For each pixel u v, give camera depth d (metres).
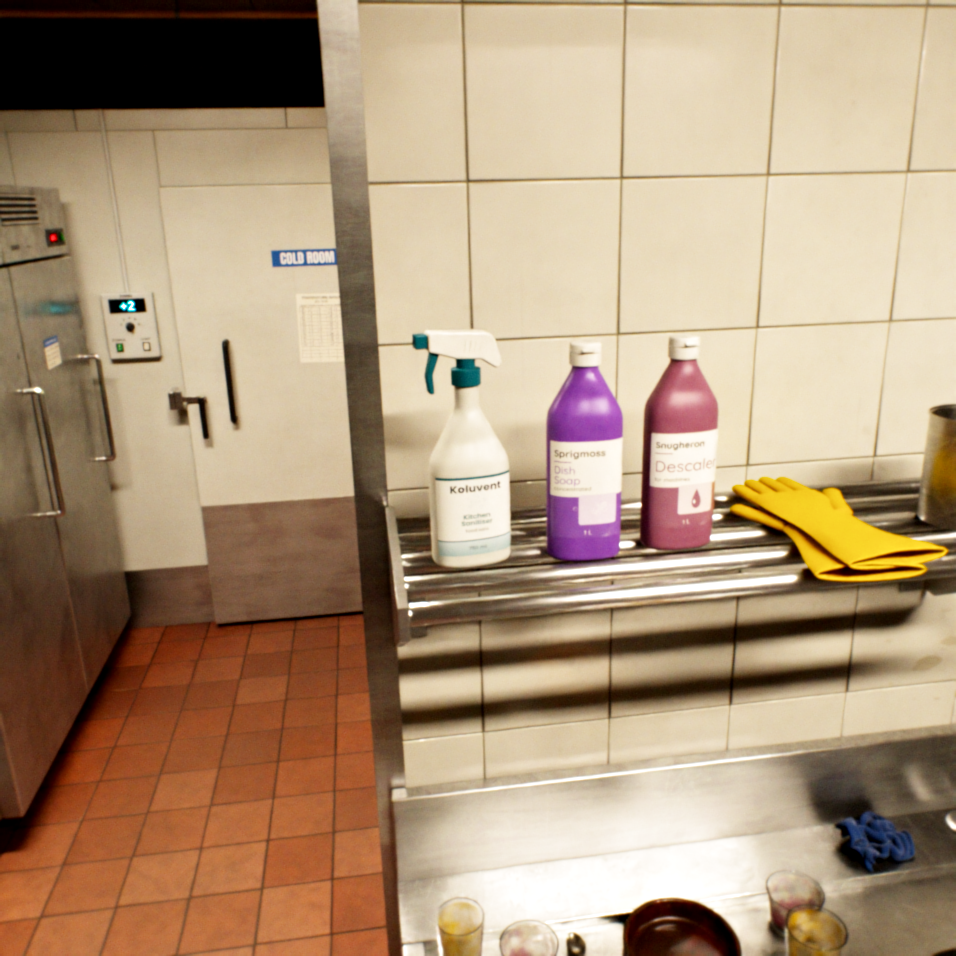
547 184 1.114
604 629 1.324
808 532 1.035
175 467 3.947
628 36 1.076
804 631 1.380
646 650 1.346
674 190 1.141
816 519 1.060
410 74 1.051
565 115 1.093
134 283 3.687
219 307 3.691
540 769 1.382
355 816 2.833
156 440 3.898
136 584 4.082
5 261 2.833
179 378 3.833
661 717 1.388
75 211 3.570
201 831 2.783
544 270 1.147
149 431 3.882
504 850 1.380
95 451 3.607
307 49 4.582
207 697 3.546
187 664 3.808
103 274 3.658
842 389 1.264
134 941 2.370
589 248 1.147
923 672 1.441
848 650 1.404
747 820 1.437
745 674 1.388
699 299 1.191
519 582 0.998
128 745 3.245
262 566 4.064
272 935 2.379
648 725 1.389
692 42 1.090
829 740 1.438
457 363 0.957
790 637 1.380
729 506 1.245
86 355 3.555
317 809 2.871
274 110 3.570
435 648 1.290
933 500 1.096
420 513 1.222
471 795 1.339
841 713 1.440
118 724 3.376
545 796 1.361
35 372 3.001
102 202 3.575
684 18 1.080
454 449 0.968
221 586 4.063
